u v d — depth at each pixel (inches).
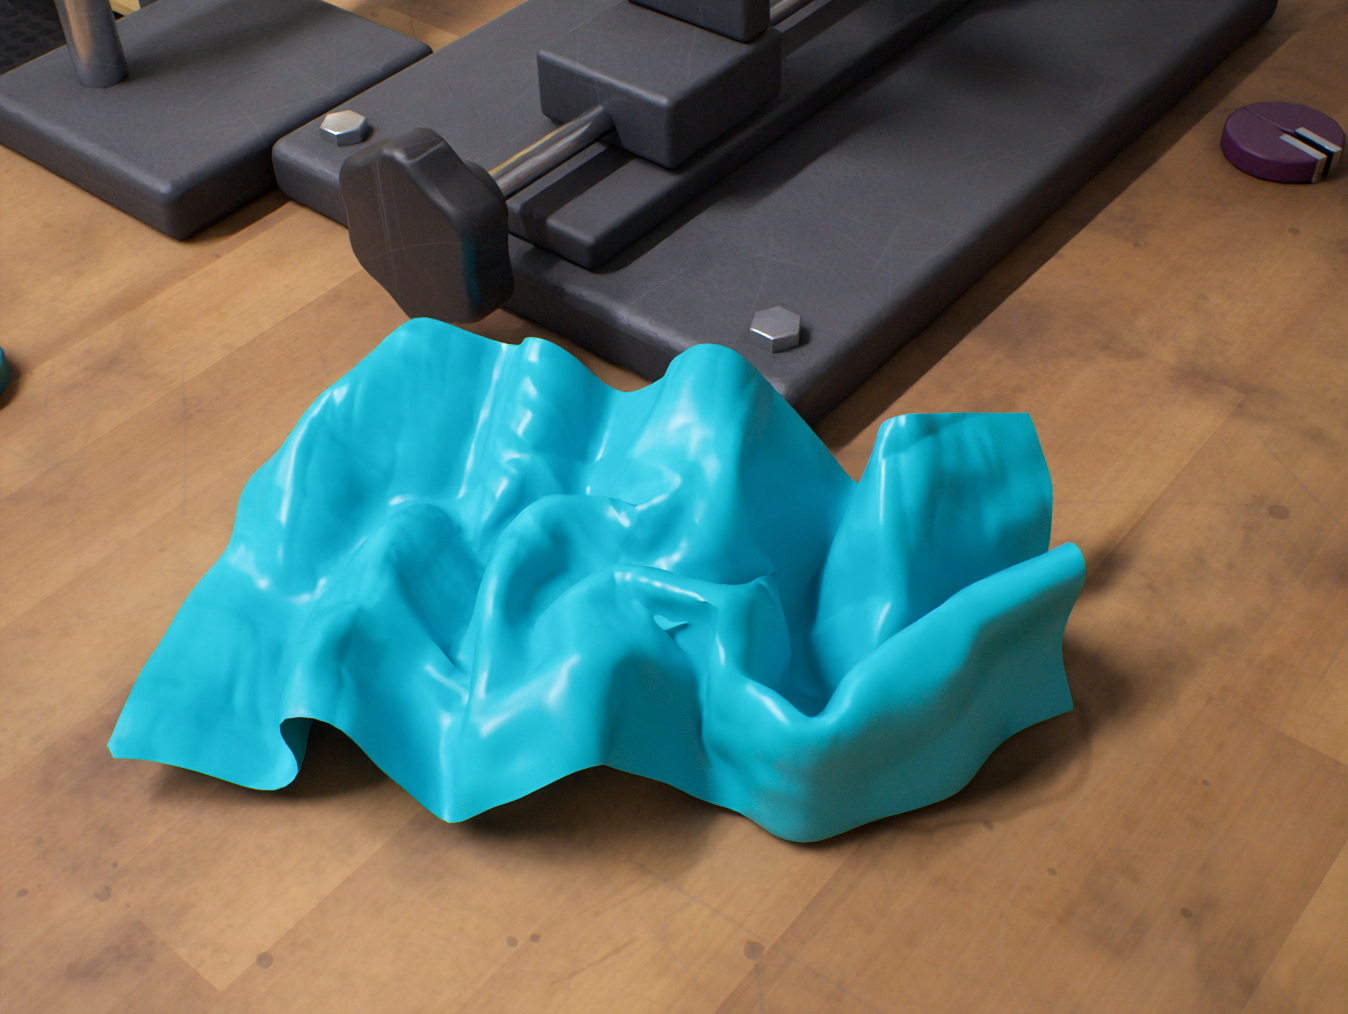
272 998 13.52
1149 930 13.73
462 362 17.69
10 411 19.12
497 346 17.85
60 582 17.07
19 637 16.53
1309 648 15.91
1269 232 20.96
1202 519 17.24
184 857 14.55
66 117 22.25
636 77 19.56
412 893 14.21
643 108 19.44
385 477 17.24
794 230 19.79
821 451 16.74
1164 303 19.95
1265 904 13.88
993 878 14.14
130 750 14.72
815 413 18.12
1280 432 18.19
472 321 18.23
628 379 19.21
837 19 22.61
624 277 19.20
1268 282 20.19
